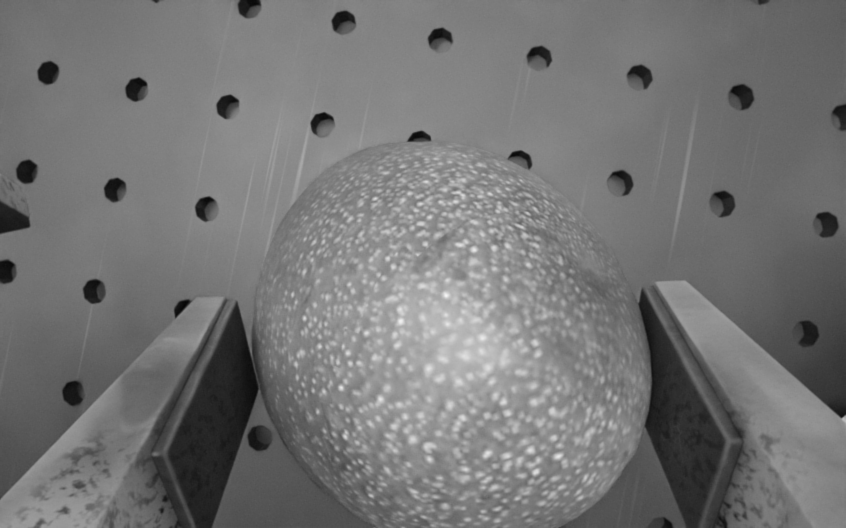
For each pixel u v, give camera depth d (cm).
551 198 8.6
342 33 30.6
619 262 28.1
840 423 6.4
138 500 6.7
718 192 28.4
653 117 28.3
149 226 29.7
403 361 7.0
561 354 6.9
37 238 30.0
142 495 6.7
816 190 27.7
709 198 28.0
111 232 29.8
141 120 29.9
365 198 8.3
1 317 30.0
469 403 6.8
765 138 27.9
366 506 8.1
